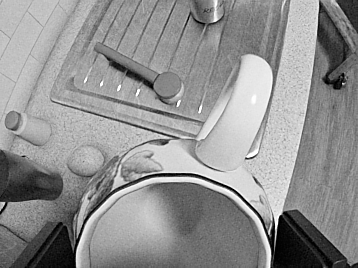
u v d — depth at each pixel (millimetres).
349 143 1288
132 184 79
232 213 146
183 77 554
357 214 1190
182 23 588
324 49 1438
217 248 148
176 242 166
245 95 73
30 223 536
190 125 520
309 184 1285
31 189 429
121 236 146
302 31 528
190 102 538
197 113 530
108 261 127
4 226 547
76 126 569
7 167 454
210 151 83
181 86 519
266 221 93
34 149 577
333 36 1446
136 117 545
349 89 1354
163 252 158
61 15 626
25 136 518
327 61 1417
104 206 78
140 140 534
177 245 164
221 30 566
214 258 144
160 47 582
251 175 103
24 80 580
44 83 616
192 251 157
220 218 156
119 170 94
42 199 498
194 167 90
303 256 75
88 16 638
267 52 528
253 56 83
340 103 1347
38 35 575
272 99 506
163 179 79
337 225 1201
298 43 523
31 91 614
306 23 531
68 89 594
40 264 70
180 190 173
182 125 523
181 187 173
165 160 93
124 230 151
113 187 89
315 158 1309
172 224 172
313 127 1349
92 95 578
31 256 70
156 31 595
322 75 1404
